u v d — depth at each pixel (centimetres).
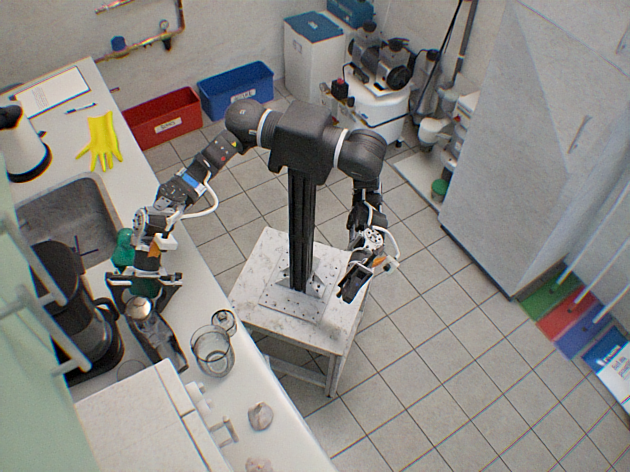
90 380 108.9
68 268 90.6
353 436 189.5
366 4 271.8
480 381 204.0
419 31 263.4
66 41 223.1
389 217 257.3
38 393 38.7
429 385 203.0
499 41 160.3
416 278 235.3
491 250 216.8
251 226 251.3
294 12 293.1
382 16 284.7
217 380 110.9
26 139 138.9
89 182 148.9
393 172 276.9
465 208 220.9
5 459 24.8
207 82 295.0
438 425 192.3
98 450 74.5
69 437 40.8
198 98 281.8
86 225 156.3
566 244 214.4
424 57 259.8
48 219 149.4
